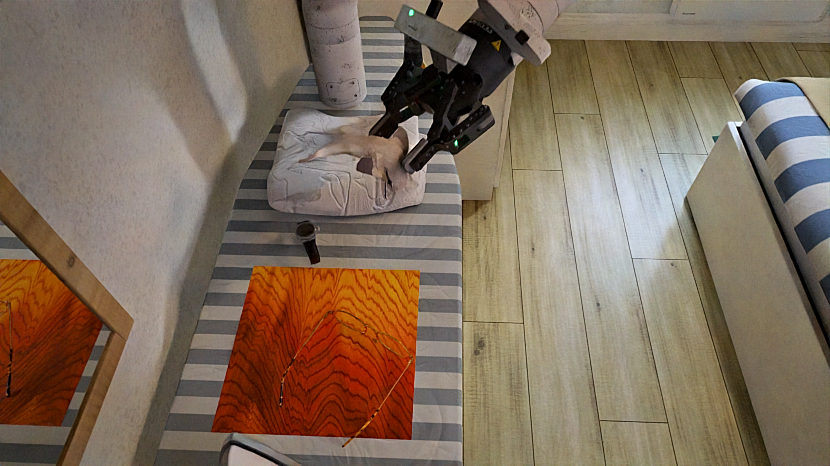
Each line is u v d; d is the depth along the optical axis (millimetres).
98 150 649
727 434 1566
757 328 1595
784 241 1561
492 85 610
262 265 860
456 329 791
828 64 2527
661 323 1772
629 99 2404
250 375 754
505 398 1635
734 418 1592
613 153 2215
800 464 1392
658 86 2452
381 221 907
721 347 1721
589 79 2486
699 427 1578
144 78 745
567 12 2569
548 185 2120
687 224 2002
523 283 1866
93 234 644
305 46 1599
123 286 708
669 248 1942
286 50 1408
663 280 1866
